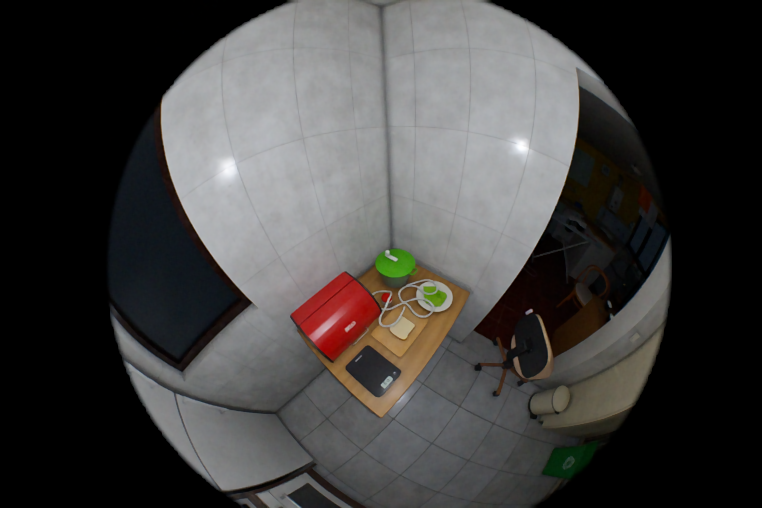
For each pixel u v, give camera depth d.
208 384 0.380
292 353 0.881
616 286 1.046
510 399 0.953
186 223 0.267
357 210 0.832
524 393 0.950
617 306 1.118
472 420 0.904
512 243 0.641
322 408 1.039
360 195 0.797
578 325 0.871
